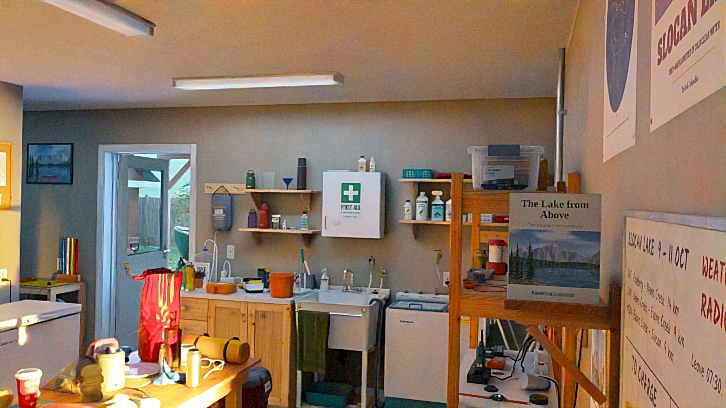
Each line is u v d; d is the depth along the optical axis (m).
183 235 8.119
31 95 4.850
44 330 3.859
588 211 1.119
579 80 2.249
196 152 5.210
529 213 1.147
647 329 0.830
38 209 5.702
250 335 4.404
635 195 1.014
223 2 2.417
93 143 5.528
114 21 2.515
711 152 0.594
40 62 3.606
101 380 2.483
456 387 2.042
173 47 3.173
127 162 5.745
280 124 5.002
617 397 1.133
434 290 4.634
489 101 4.522
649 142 0.904
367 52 3.197
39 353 3.823
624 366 1.016
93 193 5.526
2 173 4.215
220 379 2.808
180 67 3.668
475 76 3.760
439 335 4.167
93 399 2.464
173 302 3.106
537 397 2.100
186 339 3.168
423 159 4.662
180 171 8.913
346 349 4.217
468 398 2.107
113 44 3.134
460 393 2.152
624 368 1.016
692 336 0.604
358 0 2.359
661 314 0.746
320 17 2.592
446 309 4.291
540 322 1.181
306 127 4.937
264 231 4.831
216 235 5.167
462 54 3.199
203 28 2.799
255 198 4.947
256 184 5.062
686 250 0.634
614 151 1.261
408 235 4.693
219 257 5.158
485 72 3.637
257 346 4.397
